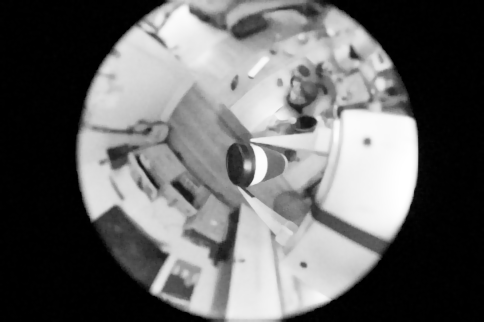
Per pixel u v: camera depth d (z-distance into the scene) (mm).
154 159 741
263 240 1057
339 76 213
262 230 1256
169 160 977
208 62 810
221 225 956
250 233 1003
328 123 335
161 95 670
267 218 71
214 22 460
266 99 330
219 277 499
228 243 885
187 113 1037
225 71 862
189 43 654
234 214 1557
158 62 332
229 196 1405
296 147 64
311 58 238
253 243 867
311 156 391
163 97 719
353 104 219
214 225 879
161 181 737
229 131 1104
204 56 771
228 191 1372
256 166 91
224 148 1164
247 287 281
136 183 583
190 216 938
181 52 704
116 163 367
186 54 734
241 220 1077
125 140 532
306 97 221
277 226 60
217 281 429
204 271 483
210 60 800
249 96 329
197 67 828
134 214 397
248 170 89
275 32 591
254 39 671
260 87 315
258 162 95
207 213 944
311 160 397
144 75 317
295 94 246
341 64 201
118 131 336
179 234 706
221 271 602
